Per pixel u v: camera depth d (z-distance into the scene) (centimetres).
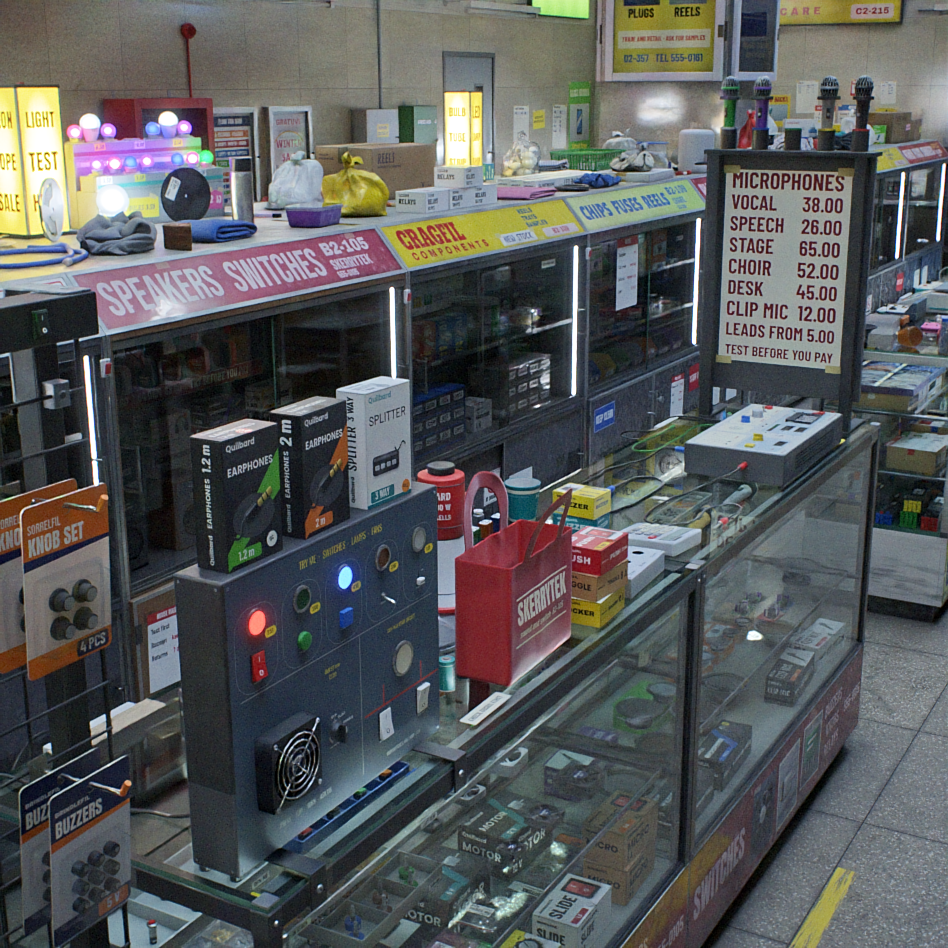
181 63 903.5
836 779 375.6
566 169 655.3
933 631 476.6
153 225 369.6
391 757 183.4
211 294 359.5
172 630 355.9
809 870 332.2
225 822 156.4
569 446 552.5
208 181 459.1
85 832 128.4
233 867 157.5
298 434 158.6
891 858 337.2
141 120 841.8
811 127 972.5
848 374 352.8
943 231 1094.9
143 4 867.5
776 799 327.4
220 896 155.7
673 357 635.6
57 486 124.1
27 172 394.5
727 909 315.2
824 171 346.5
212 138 898.7
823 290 353.7
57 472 130.1
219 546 150.4
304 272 393.7
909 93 1274.7
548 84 1341.1
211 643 150.7
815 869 332.6
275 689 158.8
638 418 603.8
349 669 171.7
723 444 316.2
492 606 205.5
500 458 506.7
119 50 855.2
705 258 364.8
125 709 203.0
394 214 469.6
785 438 321.3
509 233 494.2
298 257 395.8
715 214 360.5
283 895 154.7
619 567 234.2
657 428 369.2
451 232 465.4
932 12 1248.3
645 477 318.0
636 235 585.3
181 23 898.6
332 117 1051.1
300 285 388.9
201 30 915.5
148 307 339.9
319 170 498.8
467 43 1203.6
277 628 157.6
